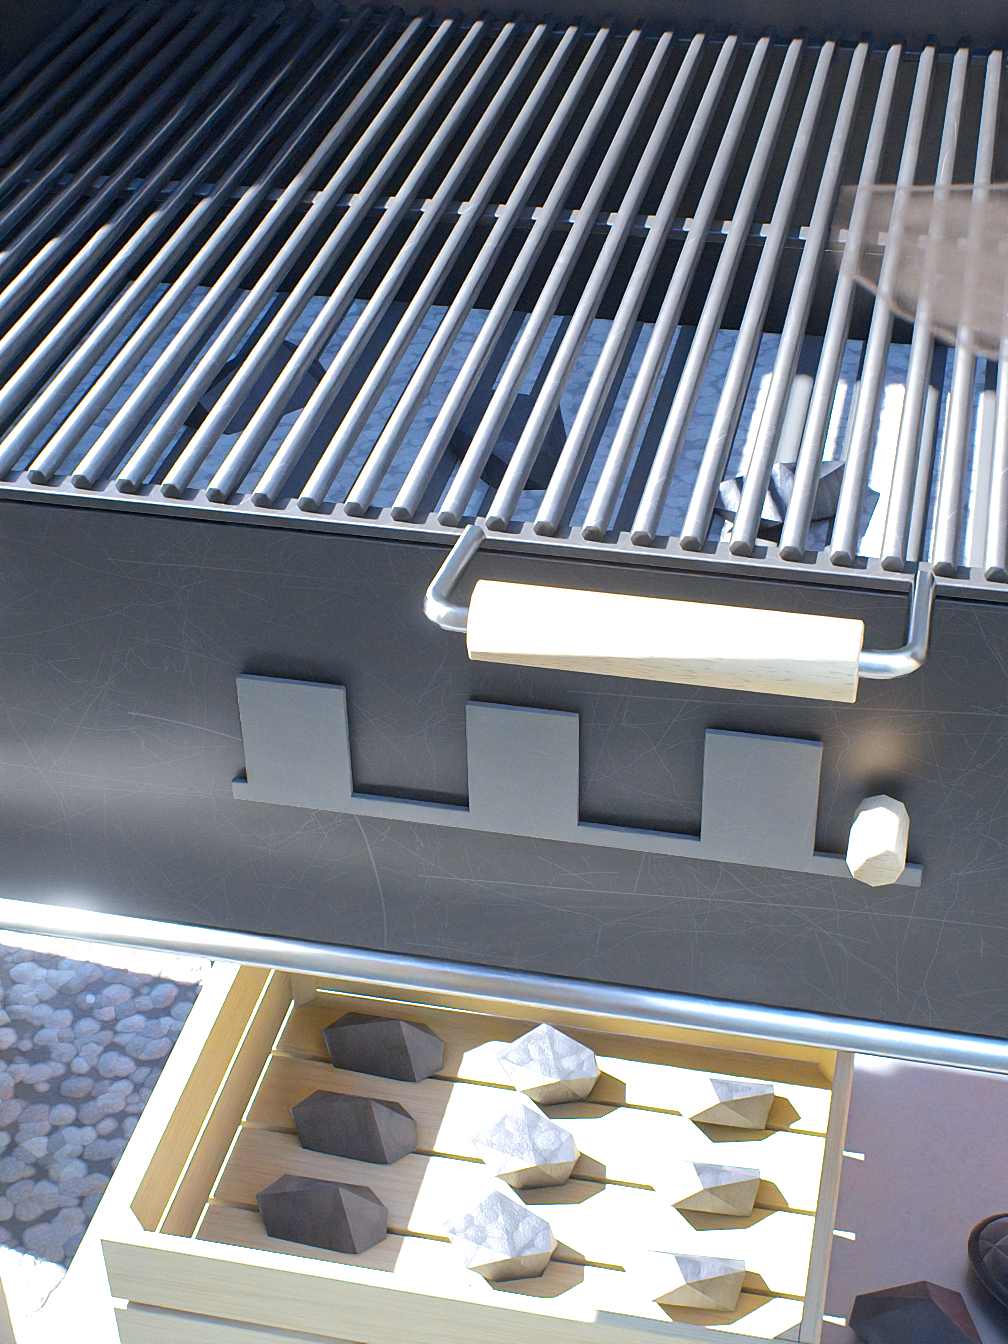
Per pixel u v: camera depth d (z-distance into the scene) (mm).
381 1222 1214
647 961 768
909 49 1024
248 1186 1247
